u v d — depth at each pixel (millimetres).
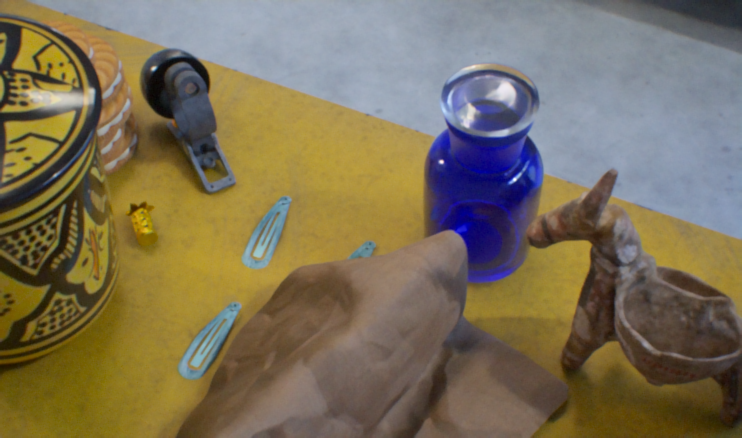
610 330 712
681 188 1970
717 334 693
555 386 734
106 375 745
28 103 666
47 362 749
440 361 748
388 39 2133
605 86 2081
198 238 797
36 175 647
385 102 2060
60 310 717
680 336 697
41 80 676
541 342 759
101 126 796
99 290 736
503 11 2170
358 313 693
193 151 819
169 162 829
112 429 726
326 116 851
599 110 2053
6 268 677
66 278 705
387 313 695
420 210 810
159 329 762
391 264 712
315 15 2162
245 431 651
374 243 795
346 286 714
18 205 652
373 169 827
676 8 2177
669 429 728
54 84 676
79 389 740
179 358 751
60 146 657
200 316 767
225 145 837
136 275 782
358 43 2128
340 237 798
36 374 745
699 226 805
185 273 783
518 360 742
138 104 856
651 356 680
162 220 805
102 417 730
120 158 824
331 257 790
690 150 2011
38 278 692
